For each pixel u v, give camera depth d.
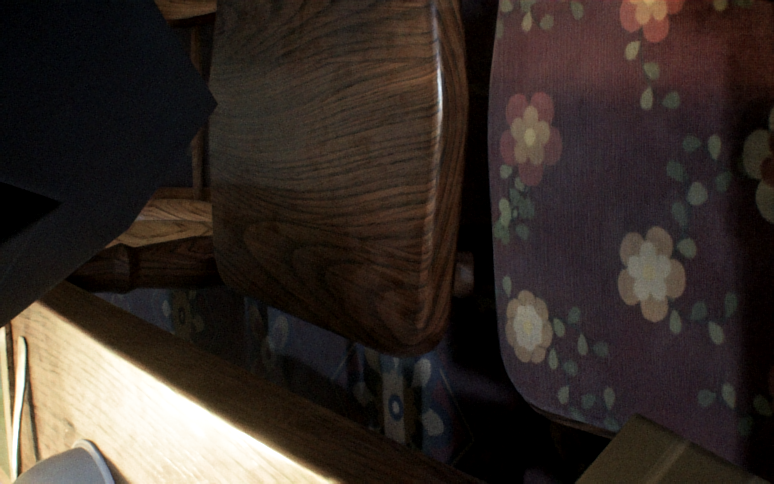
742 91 0.530
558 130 0.653
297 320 1.955
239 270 1.057
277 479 0.359
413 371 1.643
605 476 0.070
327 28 0.880
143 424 0.473
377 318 0.844
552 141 0.658
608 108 0.614
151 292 2.607
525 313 0.691
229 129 1.056
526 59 0.673
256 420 0.387
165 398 0.445
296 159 0.940
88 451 0.544
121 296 2.811
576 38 0.632
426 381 1.615
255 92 1.001
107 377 0.514
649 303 0.598
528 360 0.692
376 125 0.826
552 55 0.652
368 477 0.327
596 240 0.631
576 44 0.633
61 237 0.055
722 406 0.555
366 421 1.772
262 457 0.367
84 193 0.053
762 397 0.532
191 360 0.480
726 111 0.540
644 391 0.605
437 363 1.587
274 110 0.970
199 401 0.415
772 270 0.522
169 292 2.500
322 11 0.885
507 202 0.699
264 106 0.987
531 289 0.685
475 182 1.480
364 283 0.857
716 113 0.546
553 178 0.660
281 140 0.962
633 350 0.611
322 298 0.917
